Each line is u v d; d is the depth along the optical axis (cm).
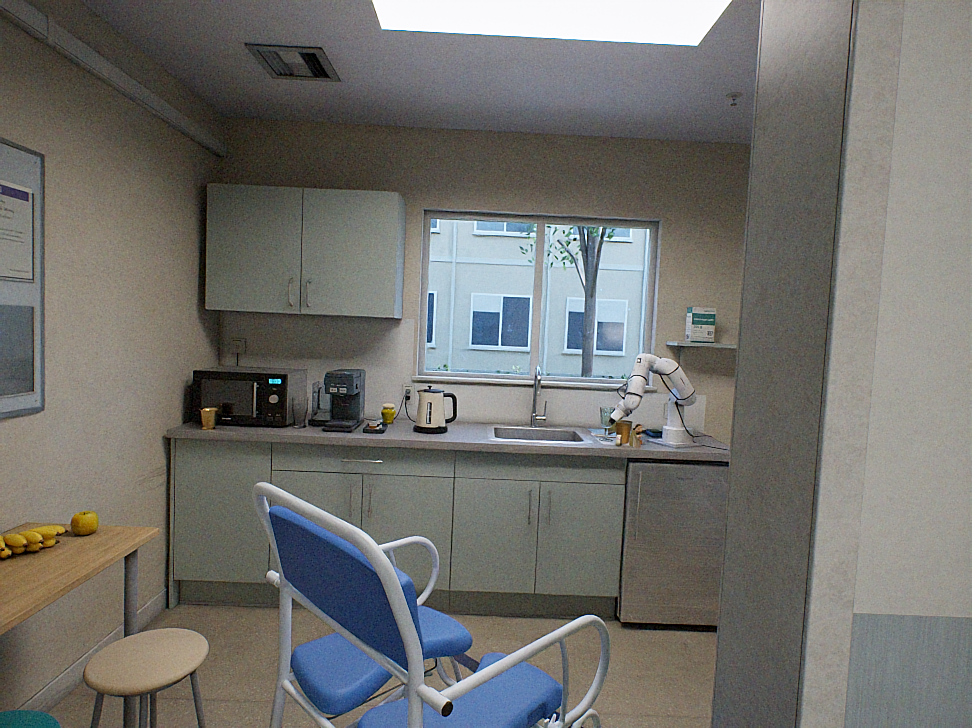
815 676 46.1
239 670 241.1
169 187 277.7
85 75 217.0
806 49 49.9
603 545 289.2
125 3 213.5
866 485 46.0
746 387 58.2
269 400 292.3
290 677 162.8
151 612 276.3
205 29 230.1
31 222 192.7
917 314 45.2
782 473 50.7
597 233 1079.6
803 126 49.8
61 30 198.7
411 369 339.9
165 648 175.5
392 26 219.8
